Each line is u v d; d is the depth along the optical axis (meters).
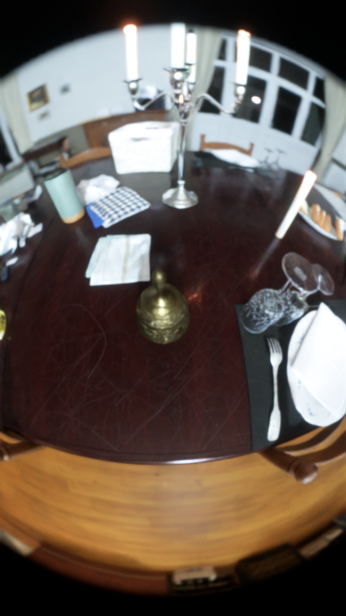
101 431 0.256
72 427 0.255
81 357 0.312
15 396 0.266
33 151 1.519
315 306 0.350
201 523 0.552
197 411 0.276
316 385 0.263
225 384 0.294
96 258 0.401
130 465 0.773
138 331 0.335
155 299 0.256
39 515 0.411
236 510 0.589
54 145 1.603
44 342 0.321
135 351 0.319
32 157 1.635
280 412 0.264
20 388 0.275
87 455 0.238
